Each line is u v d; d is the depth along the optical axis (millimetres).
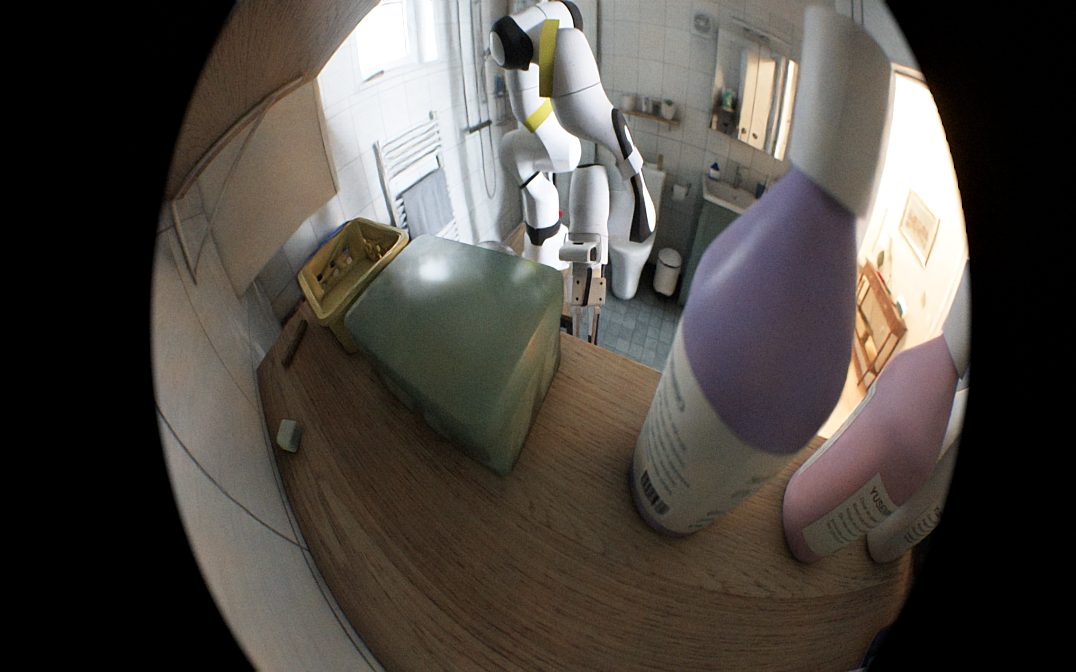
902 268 845
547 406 215
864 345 1395
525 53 390
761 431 62
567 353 247
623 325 1998
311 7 54
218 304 132
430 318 170
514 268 199
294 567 77
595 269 544
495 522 159
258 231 274
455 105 1574
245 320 255
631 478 163
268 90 100
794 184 50
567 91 412
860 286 1633
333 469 164
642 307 2110
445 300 180
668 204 2076
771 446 62
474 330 162
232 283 222
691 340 86
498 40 373
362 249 358
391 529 145
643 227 549
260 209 267
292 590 58
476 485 174
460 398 133
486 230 2373
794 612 81
